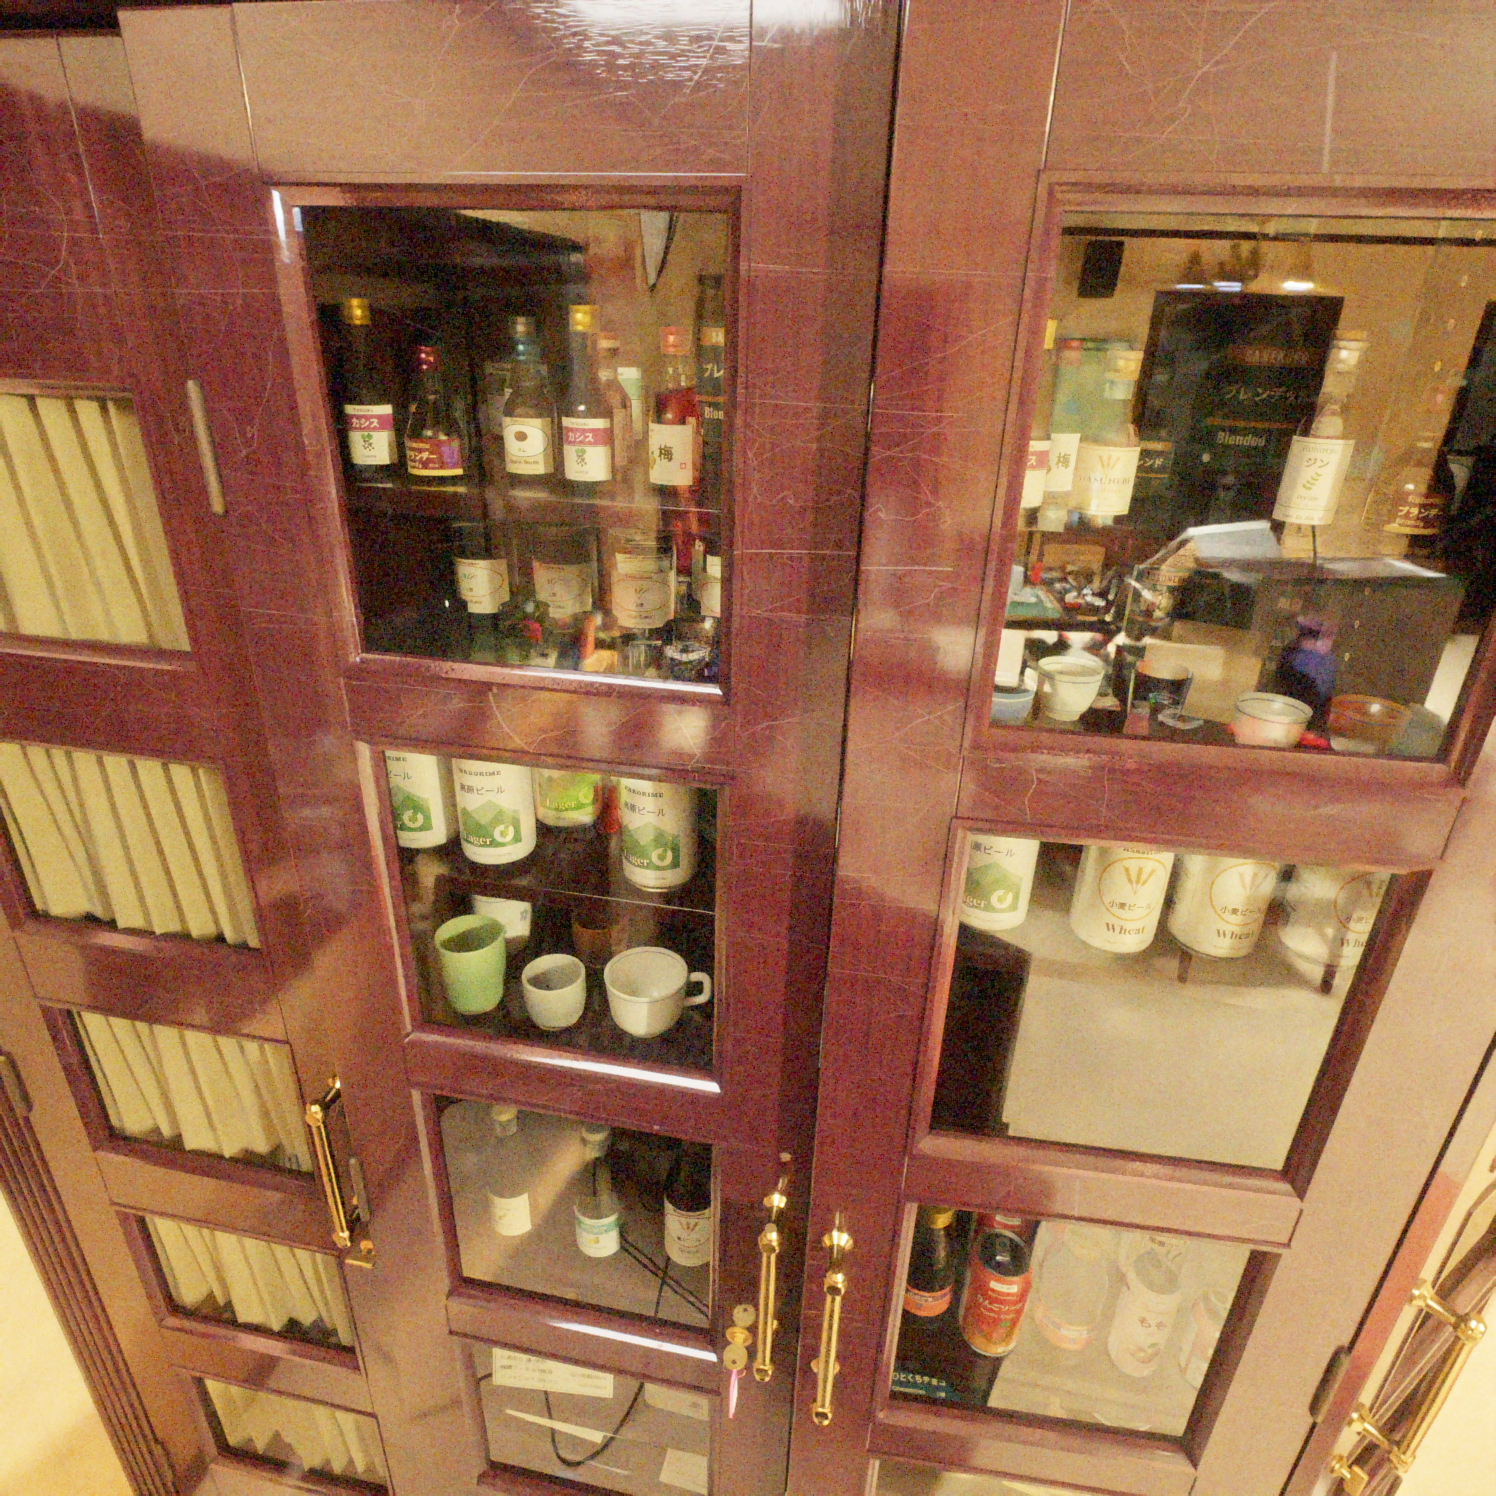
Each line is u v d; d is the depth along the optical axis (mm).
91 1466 1354
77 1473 1330
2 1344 1189
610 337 732
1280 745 654
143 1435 1341
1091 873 719
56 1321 1266
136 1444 1352
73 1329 1245
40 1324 1242
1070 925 756
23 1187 1129
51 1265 1195
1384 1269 747
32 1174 1117
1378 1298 754
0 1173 1128
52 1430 1279
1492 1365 1295
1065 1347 953
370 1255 1042
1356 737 659
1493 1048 645
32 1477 1256
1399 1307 763
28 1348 1228
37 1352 1242
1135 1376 956
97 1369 1286
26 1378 1230
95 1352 1261
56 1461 1292
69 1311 1231
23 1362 1222
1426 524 603
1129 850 690
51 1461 1283
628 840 784
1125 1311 936
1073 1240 917
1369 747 658
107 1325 1239
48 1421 1271
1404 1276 745
